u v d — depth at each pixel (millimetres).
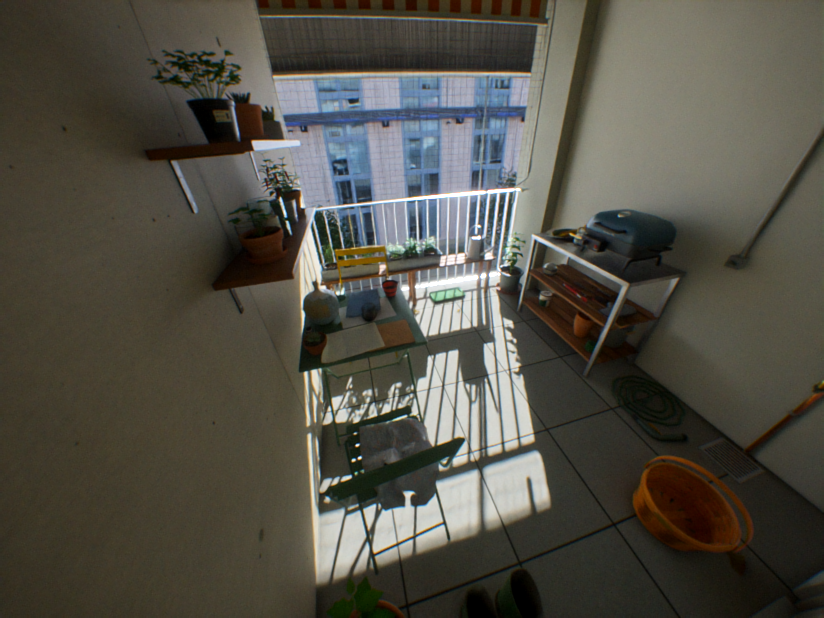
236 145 559
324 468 1442
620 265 1636
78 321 352
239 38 1253
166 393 486
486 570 1059
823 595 839
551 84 2114
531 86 2334
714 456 1364
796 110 1027
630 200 1788
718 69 1231
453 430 1600
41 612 257
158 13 632
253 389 842
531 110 2394
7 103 303
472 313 2624
